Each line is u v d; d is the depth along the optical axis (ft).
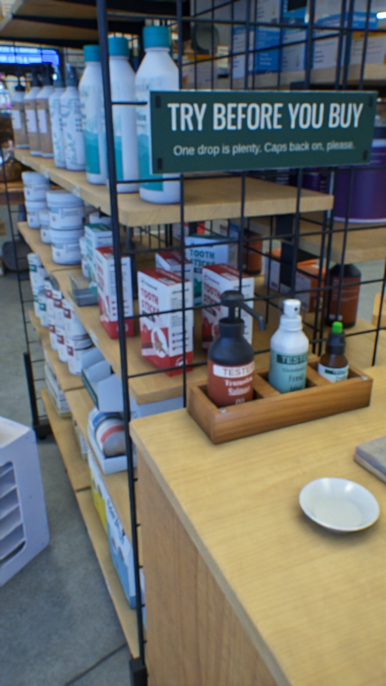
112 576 4.106
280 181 3.532
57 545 5.411
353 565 1.498
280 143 2.114
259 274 5.028
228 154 2.045
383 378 2.537
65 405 6.178
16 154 5.064
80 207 4.250
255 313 1.838
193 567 1.804
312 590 1.420
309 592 1.415
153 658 2.653
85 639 4.446
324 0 29.061
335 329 2.237
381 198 3.107
